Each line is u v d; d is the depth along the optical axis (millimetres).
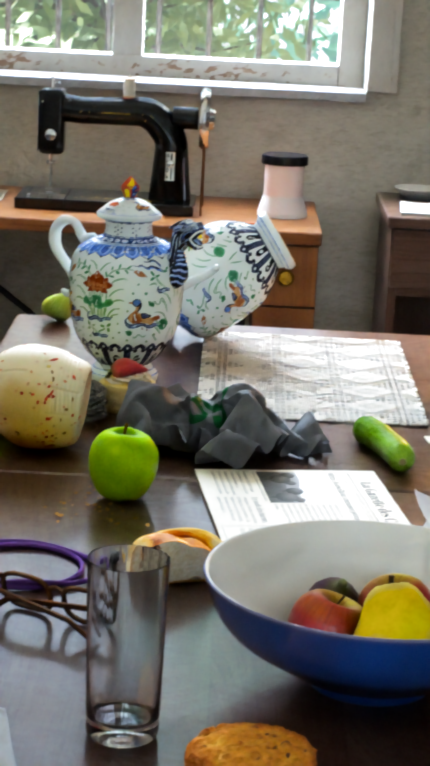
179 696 1501
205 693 1509
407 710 1496
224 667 1564
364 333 2892
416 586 1559
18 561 1795
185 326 2733
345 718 1475
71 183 4216
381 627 1483
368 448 2249
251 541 1617
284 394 2487
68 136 4190
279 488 2054
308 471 2124
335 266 4251
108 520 1931
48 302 2839
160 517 1949
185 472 2113
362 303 4271
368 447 2232
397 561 1655
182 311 2706
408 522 1958
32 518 1925
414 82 4145
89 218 3800
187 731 1437
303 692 1521
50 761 1374
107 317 2436
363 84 4247
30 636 1610
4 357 2140
